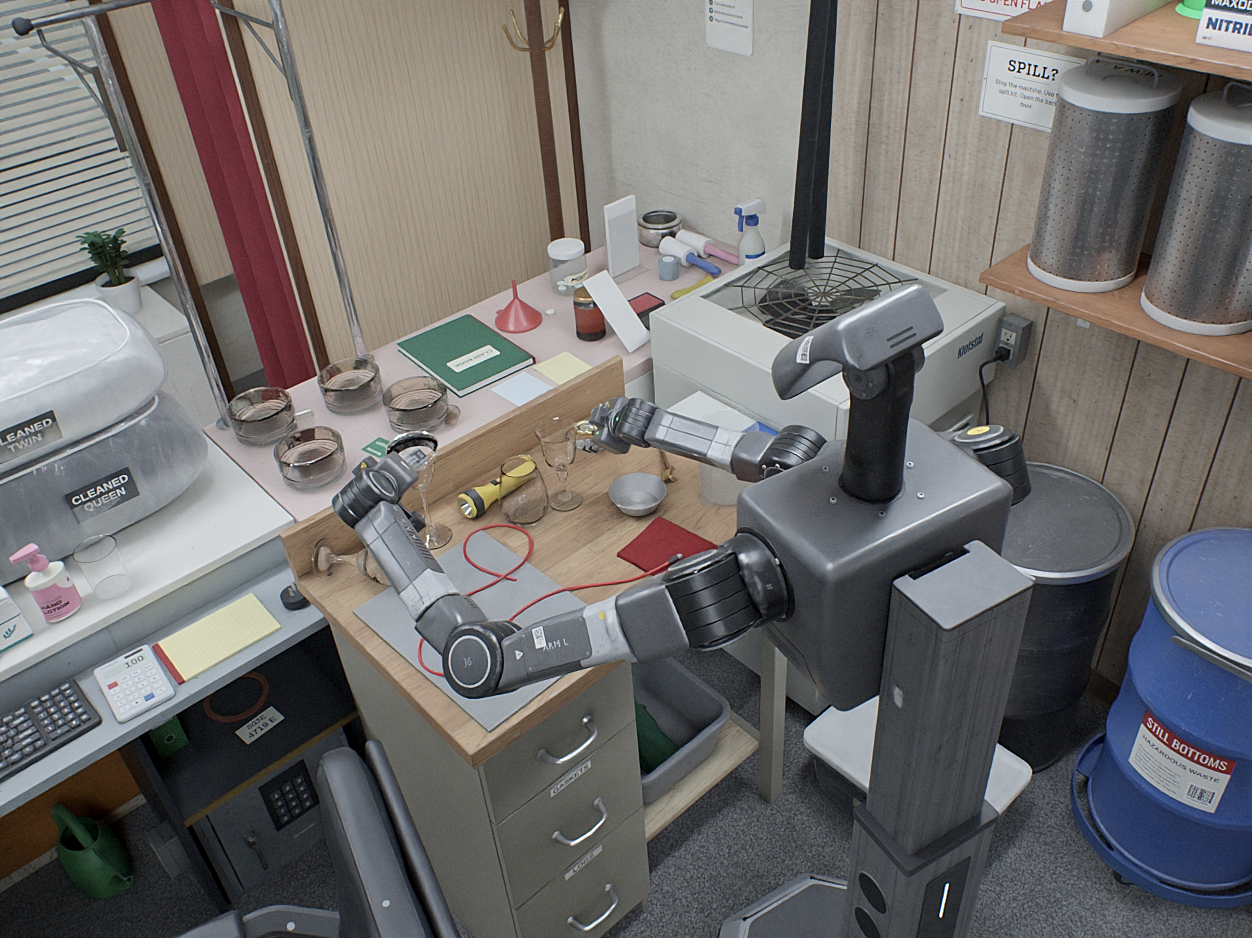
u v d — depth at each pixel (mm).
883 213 2540
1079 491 2371
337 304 2952
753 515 1285
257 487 2226
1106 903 2297
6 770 1791
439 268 3134
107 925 2394
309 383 2537
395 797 1326
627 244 2848
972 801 1423
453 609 1426
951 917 1555
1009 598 1187
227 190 2957
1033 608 2234
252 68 2526
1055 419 2434
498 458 2156
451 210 3077
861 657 1297
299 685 2371
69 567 2059
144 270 3621
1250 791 2010
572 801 1923
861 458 1257
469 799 1838
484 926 2194
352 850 1253
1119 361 2247
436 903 1210
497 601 1853
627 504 2043
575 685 1714
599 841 2054
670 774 2314
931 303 1187
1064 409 2403
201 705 2342
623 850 2133
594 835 2029
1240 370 1771
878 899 1501
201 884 2391
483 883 2034
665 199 3116
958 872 1479
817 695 2615
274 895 2428
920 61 2284
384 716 2032
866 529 1235
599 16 2978
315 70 2632
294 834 2456
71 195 3325
